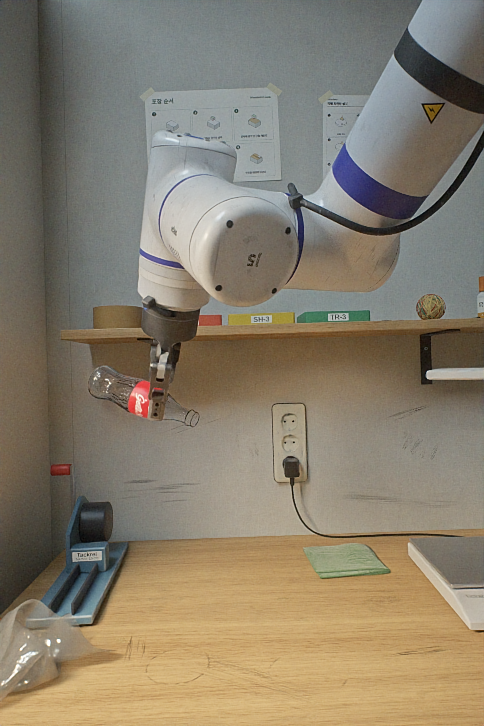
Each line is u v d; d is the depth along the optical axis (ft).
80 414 3.499
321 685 1.814
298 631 2.190
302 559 3.010
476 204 3.555
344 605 2.415
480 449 3.536
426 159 1.367
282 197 1.579
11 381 2.934
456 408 3.537
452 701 1.707
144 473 3.501
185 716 1.673
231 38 3.543
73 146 3.519
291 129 3.542
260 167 3.533
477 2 1.102
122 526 3.494
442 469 3.531
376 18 3.559
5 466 2.827
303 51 3.549
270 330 2.965
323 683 1.825
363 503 3.520
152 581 2.760
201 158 1.691
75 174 3.517
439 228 3.549
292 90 3.545
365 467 3.523
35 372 3.286
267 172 3.532
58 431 3.495
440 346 3.540
